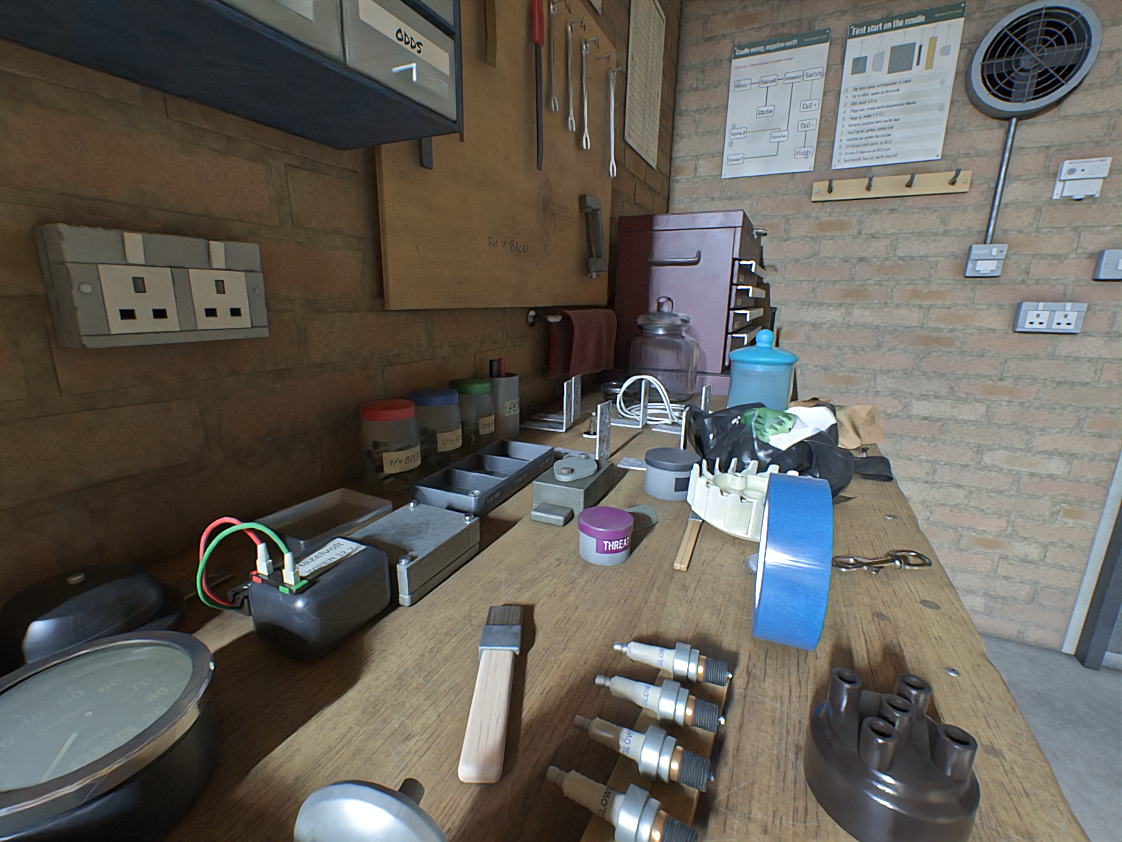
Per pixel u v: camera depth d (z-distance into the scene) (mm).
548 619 381
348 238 611
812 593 301
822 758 240
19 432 366
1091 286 1472
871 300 1715
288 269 543
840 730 242
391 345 696
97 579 341
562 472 575
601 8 1188
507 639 340
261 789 247
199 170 454
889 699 241
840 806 232
